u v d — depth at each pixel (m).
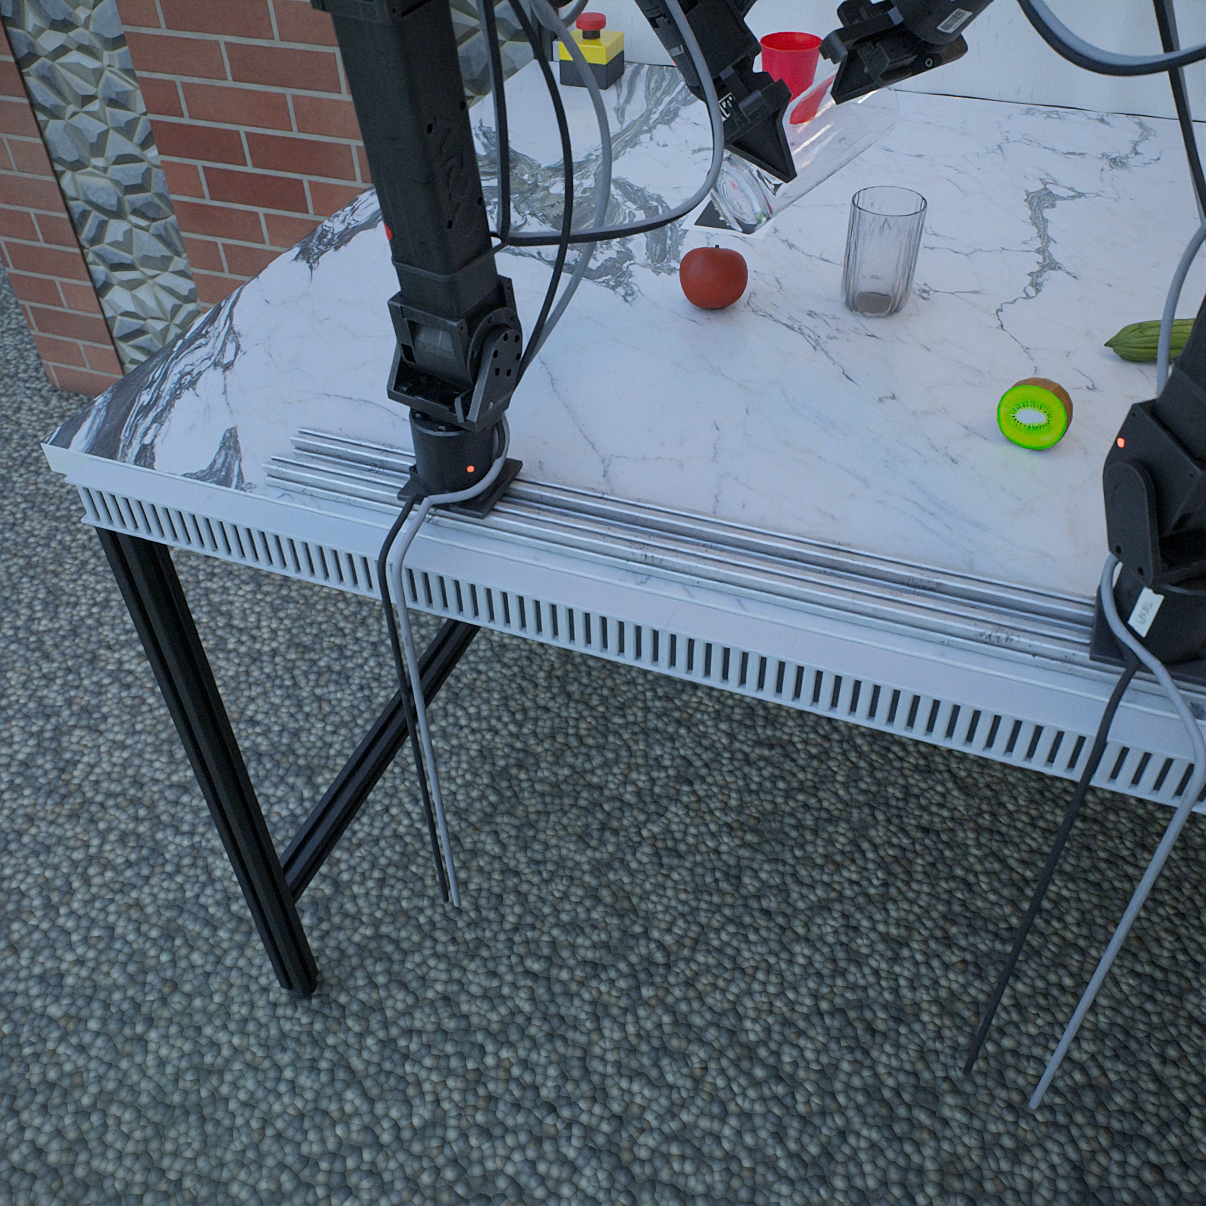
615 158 1.362
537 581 0.810
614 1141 1.399
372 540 0.848
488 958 1.584
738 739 1.865
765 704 1.921
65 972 1.581
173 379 1.014
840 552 0.791
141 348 2.524
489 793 1.794
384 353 1.040
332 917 1.636
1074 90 1.442
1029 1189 1.349
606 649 0.816
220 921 1.635
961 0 0.720
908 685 0.730
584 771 1.823
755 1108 1.425
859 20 0.757
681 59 0.855
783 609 0.780
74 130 2.205
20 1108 1.443
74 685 1.984
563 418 0.957
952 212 1.234
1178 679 0.694
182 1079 1.466
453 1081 1.457
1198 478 0.611
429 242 0.709
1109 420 0.939
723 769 1.820
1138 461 0.652
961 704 0.720
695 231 1.213
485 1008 1.530
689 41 0.770
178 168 2.168
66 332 2.561
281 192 2.123
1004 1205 1.337
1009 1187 1.351
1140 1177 1.357
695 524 0.817
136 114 2.132
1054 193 1.265
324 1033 1.508
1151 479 0.640
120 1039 1.508
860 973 1.556
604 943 1.597
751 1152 1.386
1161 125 1.403
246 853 1.316
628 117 1.459
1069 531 0.835
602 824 1.746
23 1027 1.523
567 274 1.146
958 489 0.874
